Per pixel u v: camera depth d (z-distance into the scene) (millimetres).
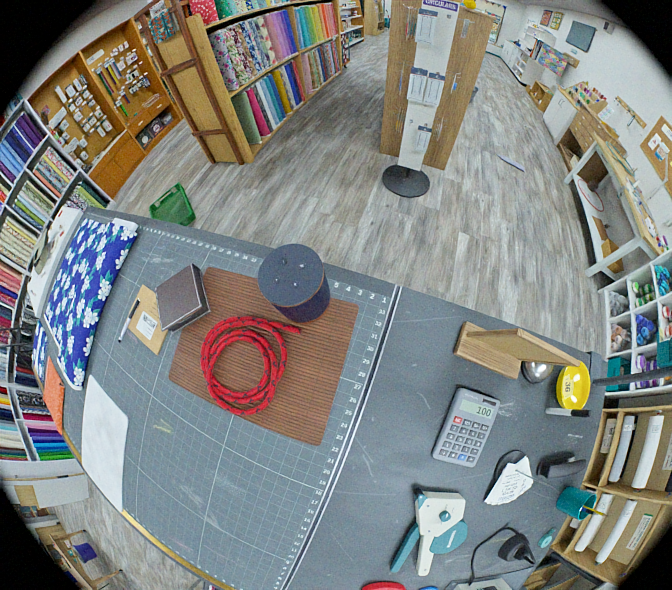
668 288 579
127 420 380
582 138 1458
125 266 520
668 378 436
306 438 385
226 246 518
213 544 293
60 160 844
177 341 448
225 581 246
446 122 1334
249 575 265
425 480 355
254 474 363
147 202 1836
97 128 1252
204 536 299
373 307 463
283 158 1865
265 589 249
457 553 283
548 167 1895
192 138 2161
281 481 360
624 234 1234
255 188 1757
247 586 247
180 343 442
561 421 363
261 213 1666
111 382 412
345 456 377
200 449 375
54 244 555
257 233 1609
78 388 374
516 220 1618
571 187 1812
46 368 406
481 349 410
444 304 461
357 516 335
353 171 1775
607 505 477
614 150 981
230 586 240
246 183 1784
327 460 375
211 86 1060
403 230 1582
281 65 1559
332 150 1875
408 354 433
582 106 1259
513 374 391
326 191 1710
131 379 418
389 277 1475
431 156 1689
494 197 1692
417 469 363
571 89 1441
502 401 394
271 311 460
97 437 351
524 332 246
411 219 1611
